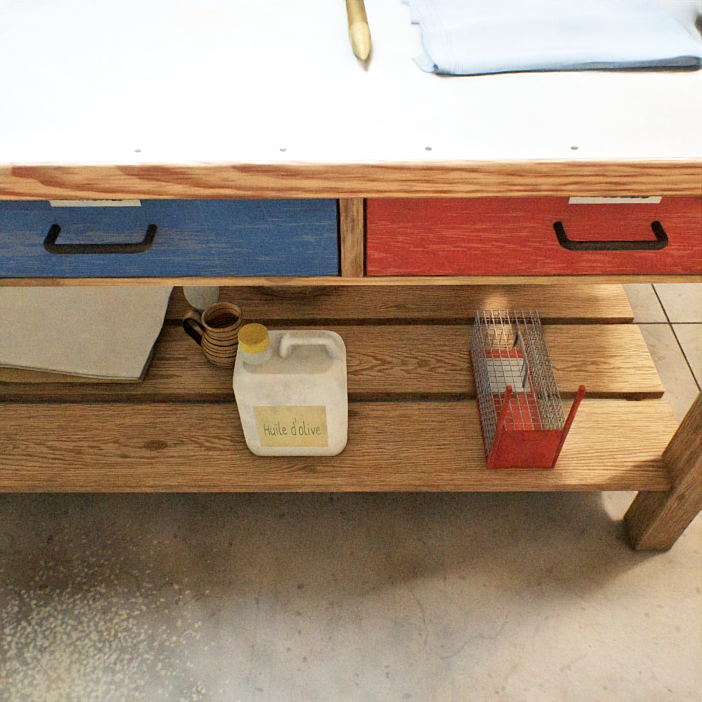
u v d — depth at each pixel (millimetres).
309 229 669
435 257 696
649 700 1031
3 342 1216
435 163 567
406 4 803
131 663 1075
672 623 1111
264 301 1340
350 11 787
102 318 1261
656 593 1146
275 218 658
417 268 707
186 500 1278
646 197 638
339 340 1000
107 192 589
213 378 1201
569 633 1102
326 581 1166
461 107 628
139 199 595
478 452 1087
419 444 1099
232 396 1184
